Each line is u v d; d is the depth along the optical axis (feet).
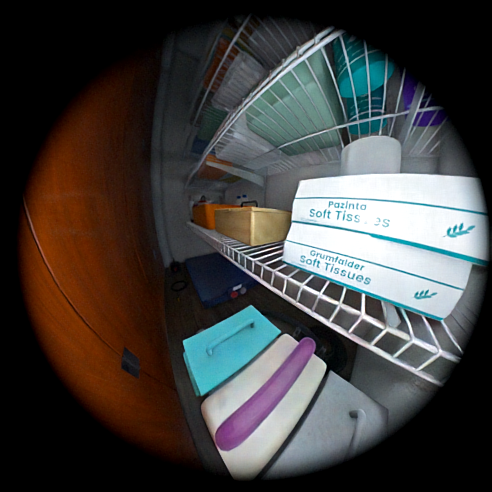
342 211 0.369
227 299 2.130
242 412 0.176
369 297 1.037
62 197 0.172
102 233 0.455
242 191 2.744
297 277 1.933
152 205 2.411
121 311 0.485
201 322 1.561
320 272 0.464
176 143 2.375
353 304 1.205
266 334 0.659
